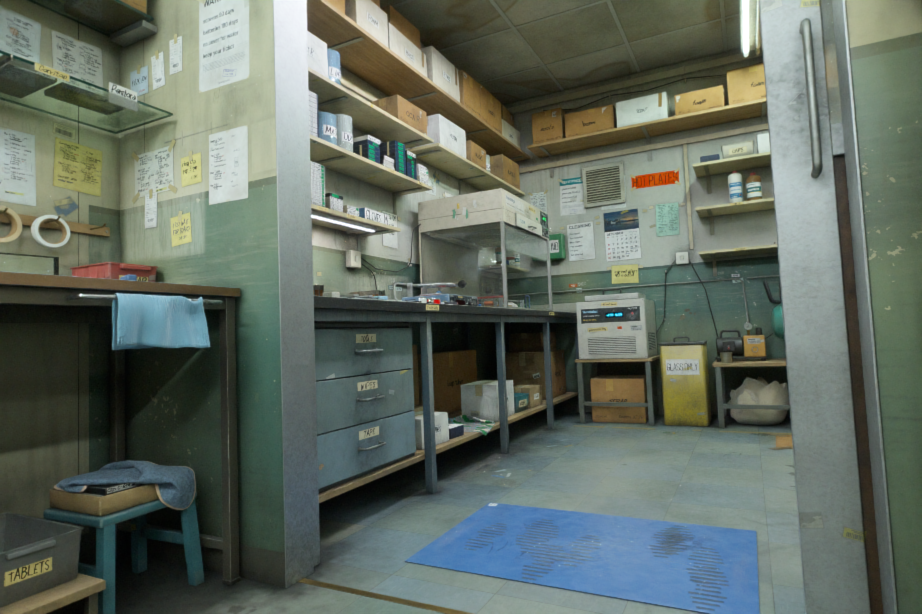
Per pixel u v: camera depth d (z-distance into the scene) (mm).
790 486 2216
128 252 1841
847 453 1035
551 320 3854
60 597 1183
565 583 1435
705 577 1437
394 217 3341
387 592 1434
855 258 1009
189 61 1737
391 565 1604
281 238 1544
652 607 1302
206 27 1705
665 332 4191
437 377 3432
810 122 1040
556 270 4591
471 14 3469
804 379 1070
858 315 1019
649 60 4160
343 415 1903
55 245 1639
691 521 1865
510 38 3770
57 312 1643
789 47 1101
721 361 3582
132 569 1630
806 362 1069
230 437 1545
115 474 1449
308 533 1563
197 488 1653
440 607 1341
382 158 2920
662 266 4218
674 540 1694
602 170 4430
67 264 1715
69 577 1262
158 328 1293
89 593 1231
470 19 3523
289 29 1625
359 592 1438
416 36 3238
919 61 914
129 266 1647
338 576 1544
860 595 1018
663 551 1615
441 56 3416
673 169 4207
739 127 4013
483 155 4025
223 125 1657
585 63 4166
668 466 2613
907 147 917
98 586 1248
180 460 1691
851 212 1015
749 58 3978
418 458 2289
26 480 1583
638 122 4076
